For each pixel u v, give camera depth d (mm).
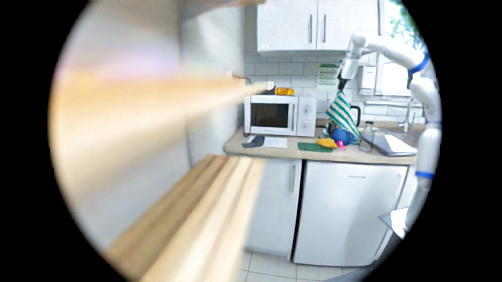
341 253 998
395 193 839
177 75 125
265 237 1114
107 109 73
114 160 333
